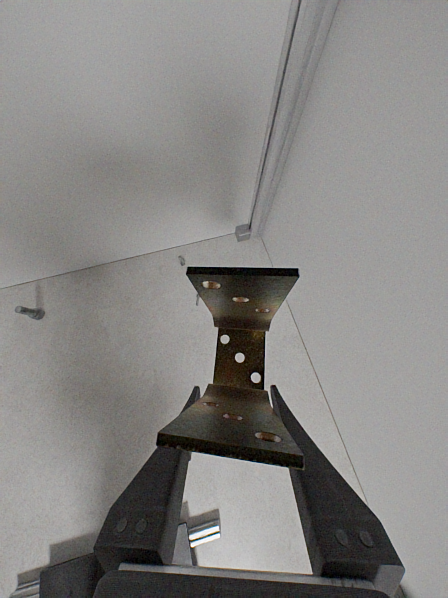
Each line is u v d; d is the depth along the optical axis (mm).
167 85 276
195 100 300
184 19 228
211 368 515
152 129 320
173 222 528
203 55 259
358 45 212
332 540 75
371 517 80
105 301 579
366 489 414
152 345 536
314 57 259
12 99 251
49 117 275
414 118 182
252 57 272
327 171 299
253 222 559
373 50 200
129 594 65
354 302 313
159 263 615
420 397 245
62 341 544
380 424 325
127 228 505
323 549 74
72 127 292
